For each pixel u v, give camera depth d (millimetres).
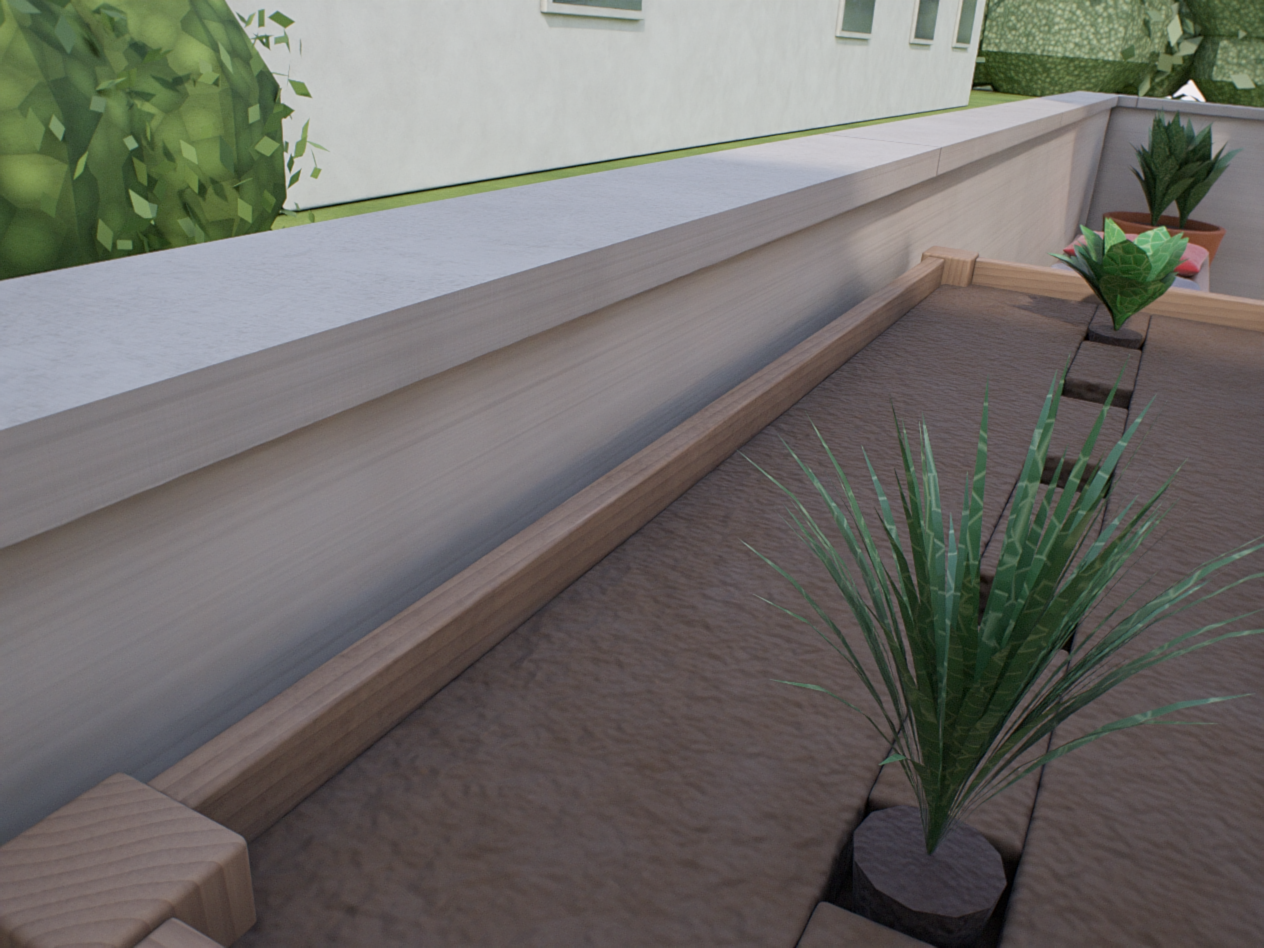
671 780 461
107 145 2568
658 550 664
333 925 376
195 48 2779
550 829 429
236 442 419
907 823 432
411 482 565
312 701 442
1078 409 981
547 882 402
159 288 498
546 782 455
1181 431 941
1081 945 387
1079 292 1418
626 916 389
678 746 484
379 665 470
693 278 842
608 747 480
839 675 546
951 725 356
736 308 946
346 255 588
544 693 516
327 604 526
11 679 373
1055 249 3619
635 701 514
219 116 2825
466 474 612
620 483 672
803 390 971
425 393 558
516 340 589
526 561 570
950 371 1070
